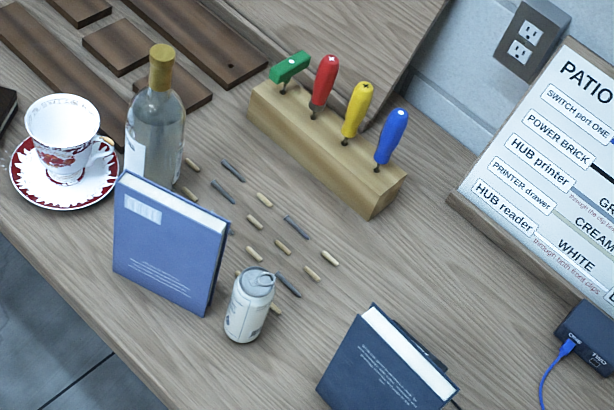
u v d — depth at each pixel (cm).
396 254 122.4
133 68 133.4
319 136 123.9
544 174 120.7
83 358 192.4
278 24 139.9
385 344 87.7
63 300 200.3
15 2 134.9
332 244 121.0
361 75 133.5
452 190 128.5
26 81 127.5
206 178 123.5
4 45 131.1
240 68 136.5
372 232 123.9
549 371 115.7
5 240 206.8
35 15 136.6
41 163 112.4
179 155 110.7
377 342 88.7
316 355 109.5
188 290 105.3
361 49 132.2
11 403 182.4
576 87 114.6
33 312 196.7
